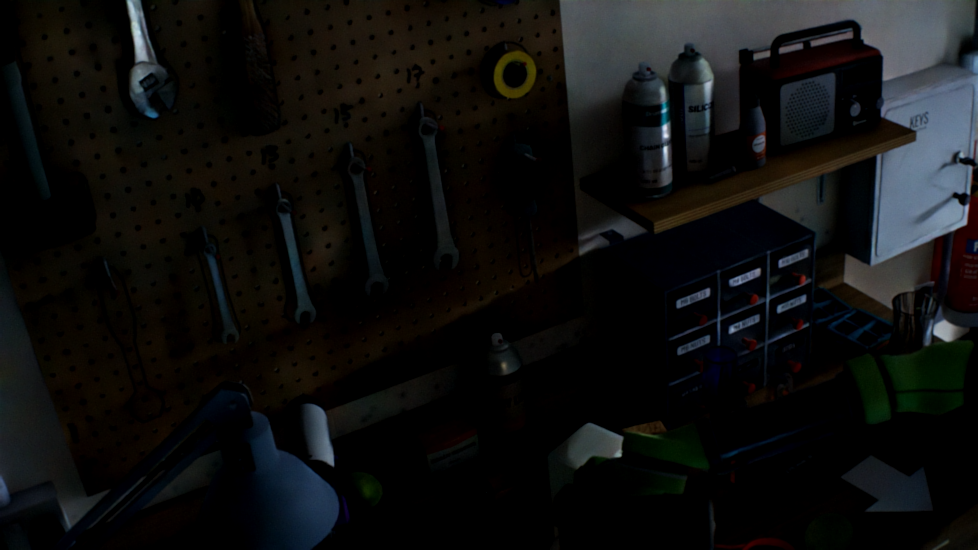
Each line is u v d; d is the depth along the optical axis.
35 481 1.376
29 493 1.364
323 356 1.481
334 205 1.400
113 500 0.984
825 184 1.830
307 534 0.957
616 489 0.974
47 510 1.354
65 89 1.181
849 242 1.896
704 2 1.576
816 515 1.415
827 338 1.770
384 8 1.325
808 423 0.916
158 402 1.390
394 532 1.484
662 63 1.584
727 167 1.555
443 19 1.367
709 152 1.551
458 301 1.549
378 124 1.384
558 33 1.453
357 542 1.411
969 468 1.434
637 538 0.638
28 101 1.165
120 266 1.295
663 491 0.926
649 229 1.461
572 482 1.253
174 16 1.208
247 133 1.307
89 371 1.327
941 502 1.400
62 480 1.394
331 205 1.398
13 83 1.117
